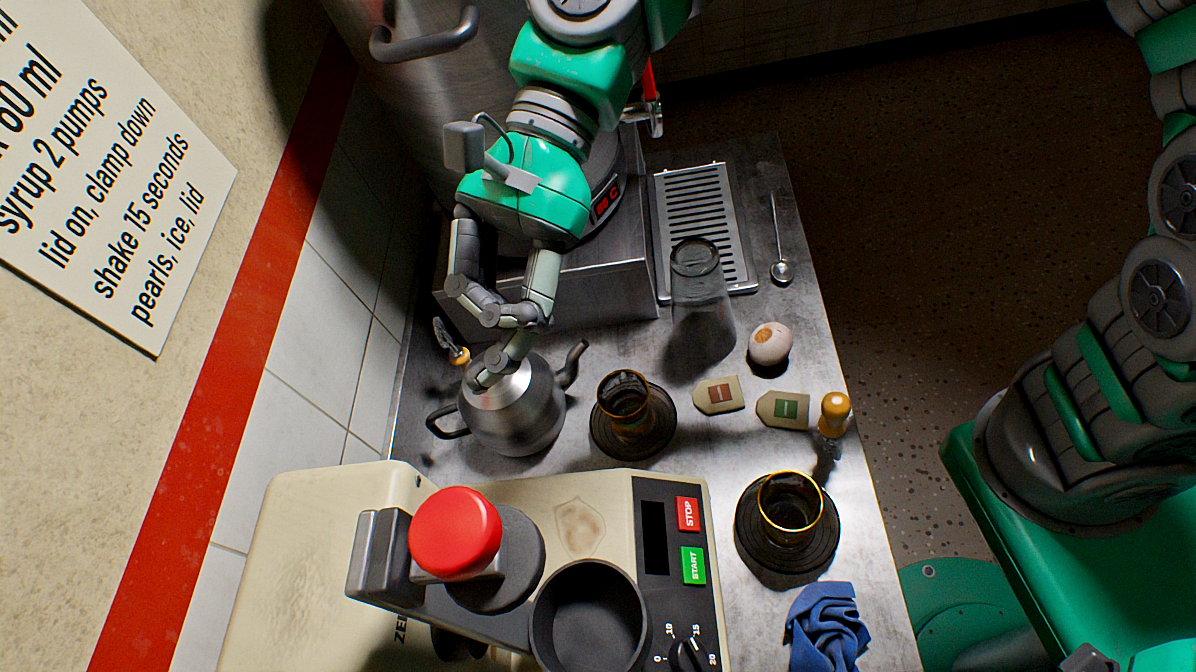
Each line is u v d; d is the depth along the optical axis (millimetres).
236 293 523
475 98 582
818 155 2184
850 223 1998
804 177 2142
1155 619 597
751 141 1004
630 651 500
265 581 372
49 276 368
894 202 2008
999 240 1856
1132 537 637
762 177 957
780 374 773
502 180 384
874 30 2255
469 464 791
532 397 719
